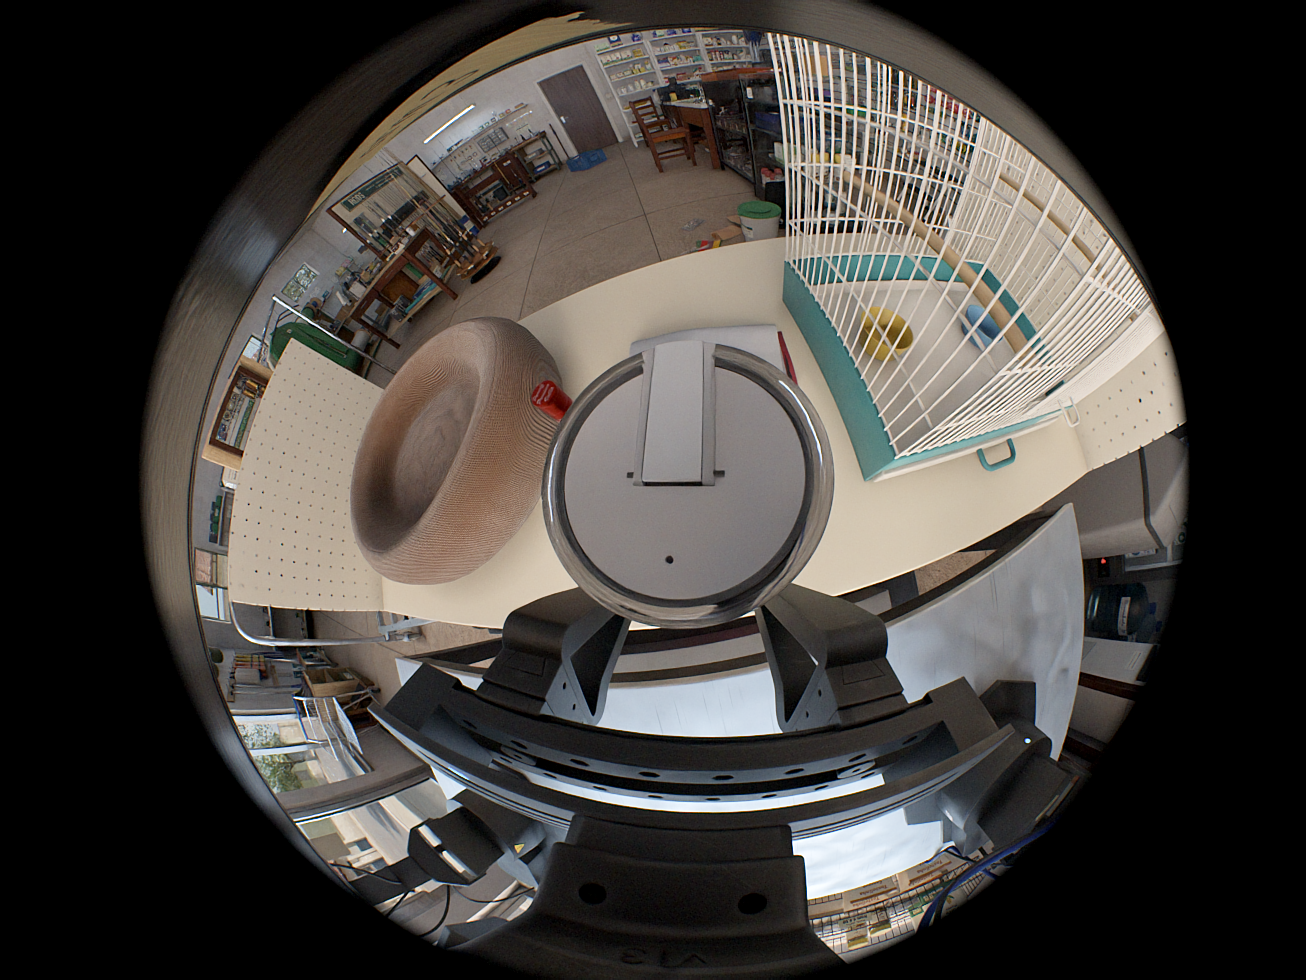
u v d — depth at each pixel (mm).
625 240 1587
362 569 332
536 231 2128
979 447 165
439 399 344
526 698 51
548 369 266
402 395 327
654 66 1154
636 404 90
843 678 51
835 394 235
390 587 352
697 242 1384
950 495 188
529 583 277
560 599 86
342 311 2290
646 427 84
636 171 2122
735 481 76
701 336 280
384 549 221
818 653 59
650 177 1951
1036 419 123
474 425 210
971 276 75
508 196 3517
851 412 213
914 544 191
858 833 100
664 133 1524
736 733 190
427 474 304
